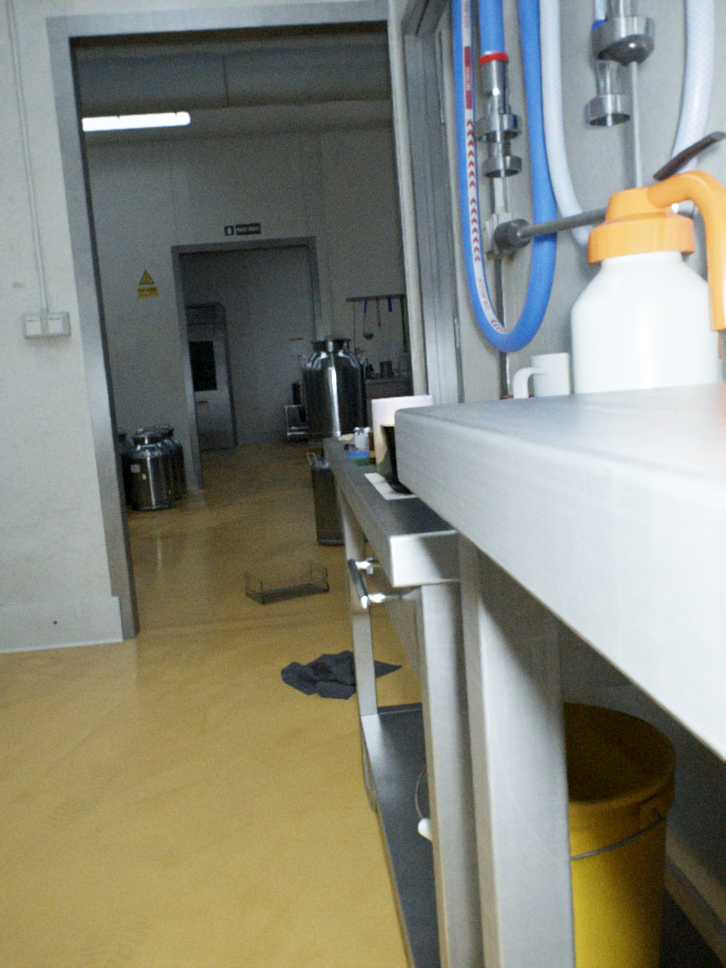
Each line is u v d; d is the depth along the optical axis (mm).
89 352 3140
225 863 1668
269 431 14120
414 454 381
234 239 7919
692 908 1174
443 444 305
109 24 3013
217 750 2197
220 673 2794
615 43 732
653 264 725
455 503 292
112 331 7924
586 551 162
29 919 1532
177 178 7814
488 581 397
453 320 3067
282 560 4518
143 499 6844
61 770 2149
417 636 755
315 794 1921
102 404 3166
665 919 1060
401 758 1572
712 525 111
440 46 2928
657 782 878
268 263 13801
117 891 1600
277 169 7876
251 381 14001
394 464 847
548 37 1148
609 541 149
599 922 881
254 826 1801
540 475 188
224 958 1387
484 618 399
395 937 1406
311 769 2047
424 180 3001
